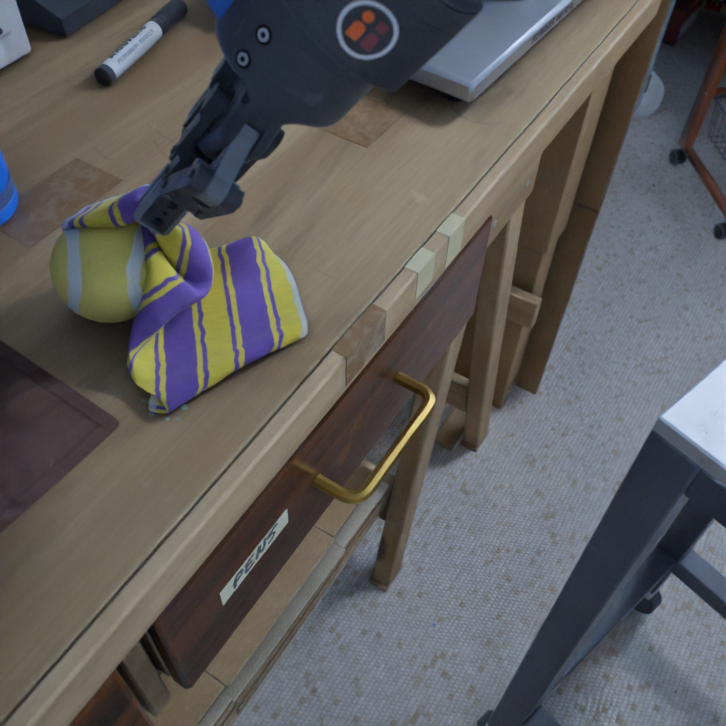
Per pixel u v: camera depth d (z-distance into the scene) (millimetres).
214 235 550
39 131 620
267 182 589
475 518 1392
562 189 1096
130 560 395
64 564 392
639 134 2158
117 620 376
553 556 1351
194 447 439
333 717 1173
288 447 467
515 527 1384
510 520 1392
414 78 653
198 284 480
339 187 588
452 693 1201
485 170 608
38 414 448
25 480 421
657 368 1627
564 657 793
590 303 1740
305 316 497
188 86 668
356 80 341
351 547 1103
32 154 601
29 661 362
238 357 466
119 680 409
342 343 491
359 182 593
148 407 455
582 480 1450
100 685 388
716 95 1886
